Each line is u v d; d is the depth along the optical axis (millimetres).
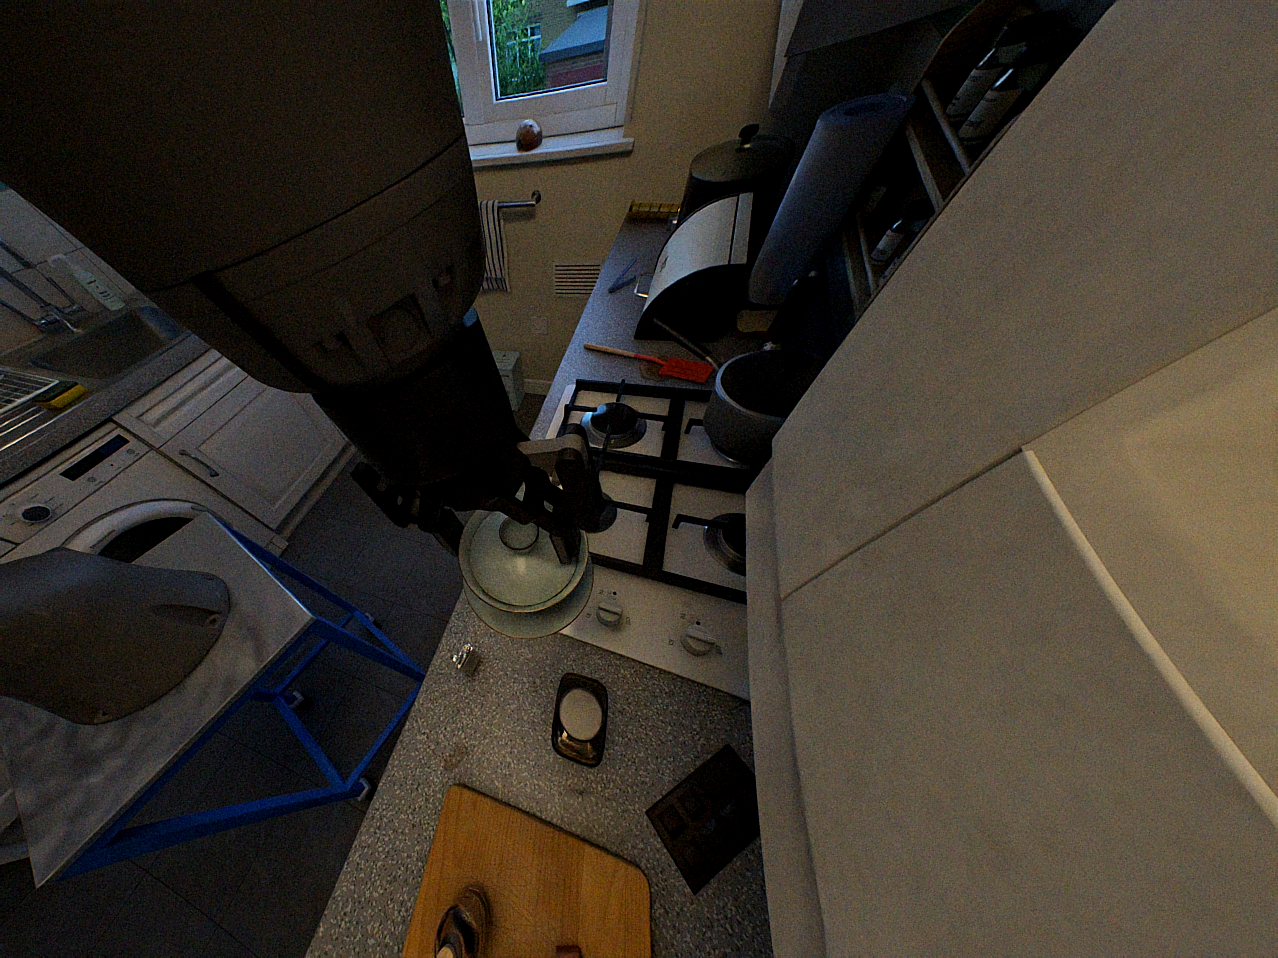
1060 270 62
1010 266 70
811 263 879
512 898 396
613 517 651
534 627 274
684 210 1115
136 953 1130
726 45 1114
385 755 1273
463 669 504
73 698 553
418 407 127
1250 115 51
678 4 1093
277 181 73
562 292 1741
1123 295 54
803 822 95
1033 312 64
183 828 641
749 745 456
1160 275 52
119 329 1482
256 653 626
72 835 527
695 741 463
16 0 57
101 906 1198
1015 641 54
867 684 76
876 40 1056
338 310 90
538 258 1672
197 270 82
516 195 1519
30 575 503
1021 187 74
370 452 145
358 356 101
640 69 1185
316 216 78
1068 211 65
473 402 139
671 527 627
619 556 609
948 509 67
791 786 101
